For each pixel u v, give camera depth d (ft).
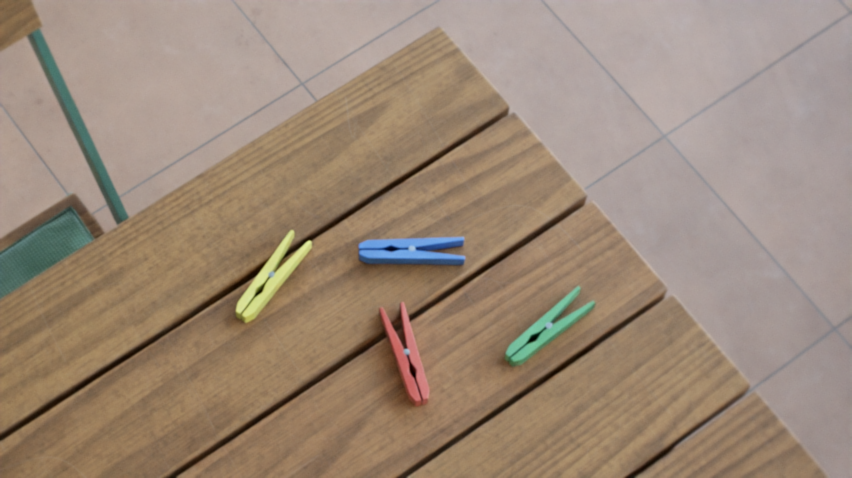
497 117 4.490
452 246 4.331
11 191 7.114
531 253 4.330
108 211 7.080
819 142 7.187
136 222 4.364
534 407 4.185
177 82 7.294
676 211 7.073
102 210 7.081
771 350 6.854
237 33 7.378
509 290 4.294
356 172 4.412
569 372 4.217
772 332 6.881
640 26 7.388
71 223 5.337
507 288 4.296
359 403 4.190
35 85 7.292
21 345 4.246
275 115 7.235
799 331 6.883
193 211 4.374
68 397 4.242
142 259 4.327
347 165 4.419
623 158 7.160
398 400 4.193
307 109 4.477
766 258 6.997
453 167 4.416
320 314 4.273
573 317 4.233
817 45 7.356
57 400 4.217
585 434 4.160
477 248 4.335
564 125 7.216
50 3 7.437
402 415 4.179
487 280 4.304
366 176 4.408
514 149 4.434
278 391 4.202
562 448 4.148
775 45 7.356
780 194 7.101
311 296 4.290
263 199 4.385
